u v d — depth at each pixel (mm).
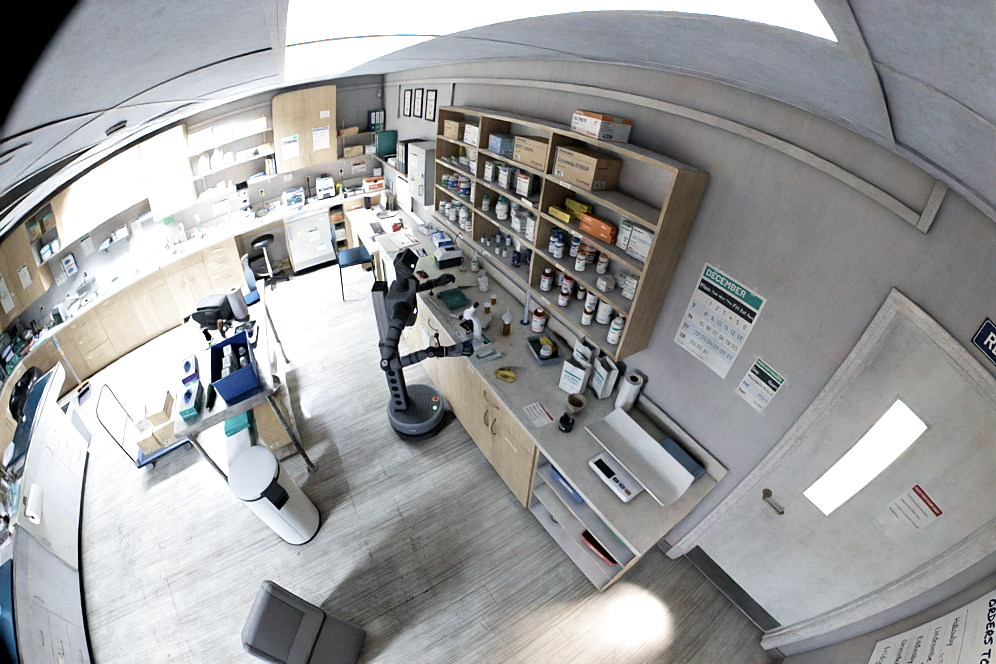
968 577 769
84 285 1309
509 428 1970
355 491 2192
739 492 1663
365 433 2539
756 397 1435
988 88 108
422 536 2103
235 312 1848
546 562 2161
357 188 3986
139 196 1600
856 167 795
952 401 834
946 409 859
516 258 2097
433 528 2161
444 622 1748
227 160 2397
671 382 1782
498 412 2006
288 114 2556
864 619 1232
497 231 2423
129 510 1272
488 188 2135
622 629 1912
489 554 2124
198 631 1066
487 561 2088
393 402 2434
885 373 1028
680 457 1770
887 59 211
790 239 1082
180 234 2374
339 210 3819
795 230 1054
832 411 1248
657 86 1162
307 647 981
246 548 1625
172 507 1524
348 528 1994
